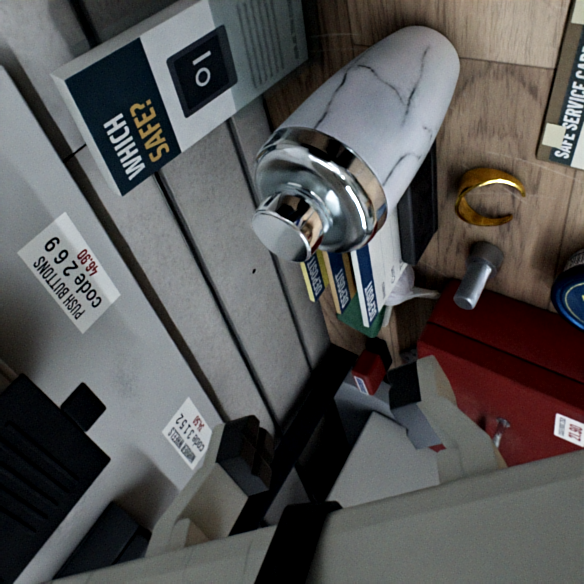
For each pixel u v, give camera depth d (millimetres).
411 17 401
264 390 746
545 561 92
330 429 1025
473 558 99
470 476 120
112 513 493
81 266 407
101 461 341
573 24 336
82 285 413
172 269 524
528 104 393
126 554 465
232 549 127
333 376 836
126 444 501
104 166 361
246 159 580
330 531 118
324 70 485
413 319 675
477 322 528
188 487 163
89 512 482
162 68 363
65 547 468
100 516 494
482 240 512
